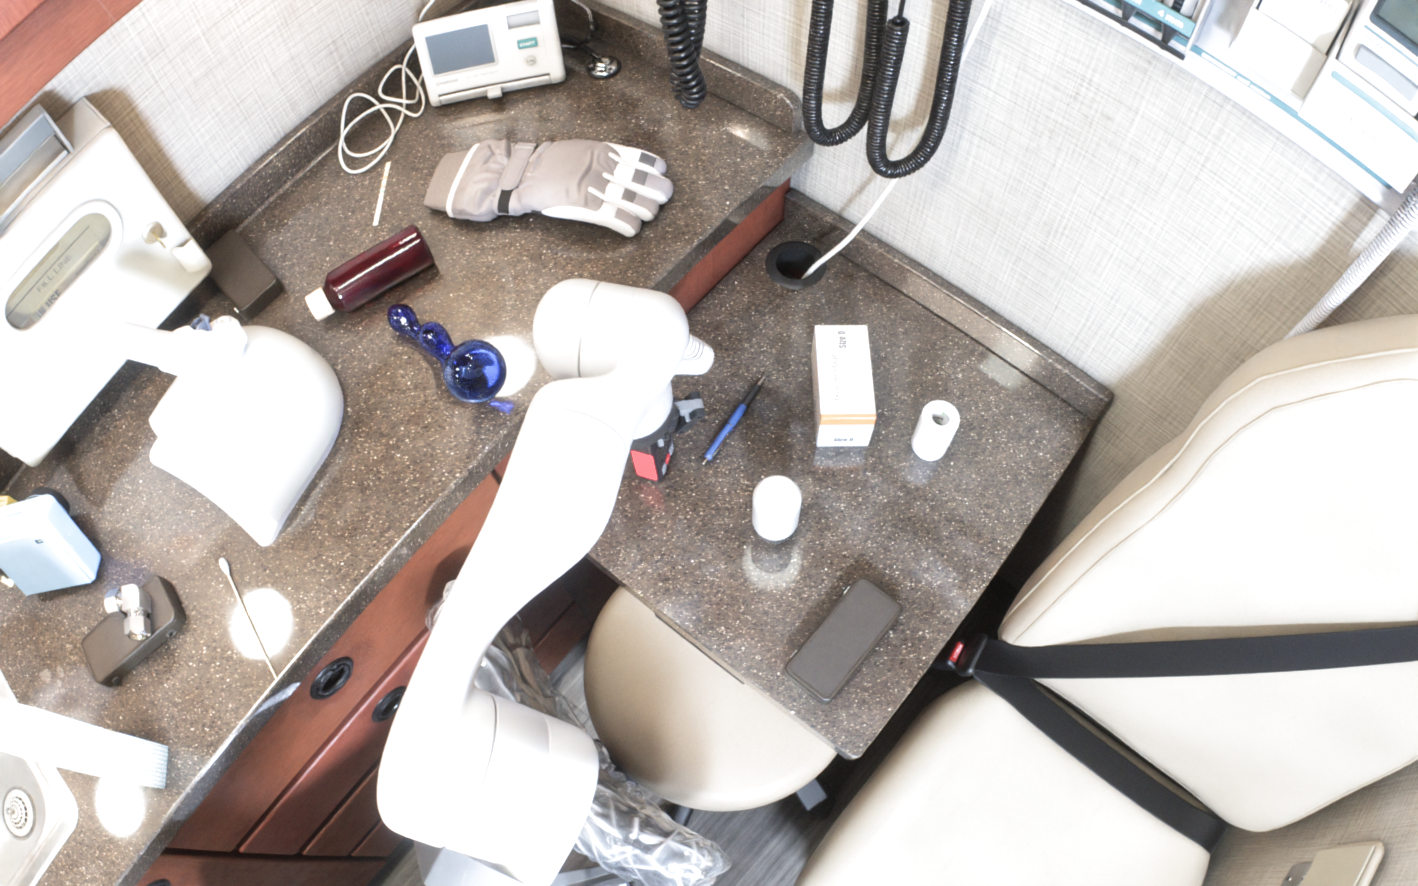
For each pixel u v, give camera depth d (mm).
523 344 935
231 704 783
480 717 428
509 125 1069
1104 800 1127
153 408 921
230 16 818
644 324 583
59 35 429
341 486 875
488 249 988
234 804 859
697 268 1098
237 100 910
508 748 425
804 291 1163
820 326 1053
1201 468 747
